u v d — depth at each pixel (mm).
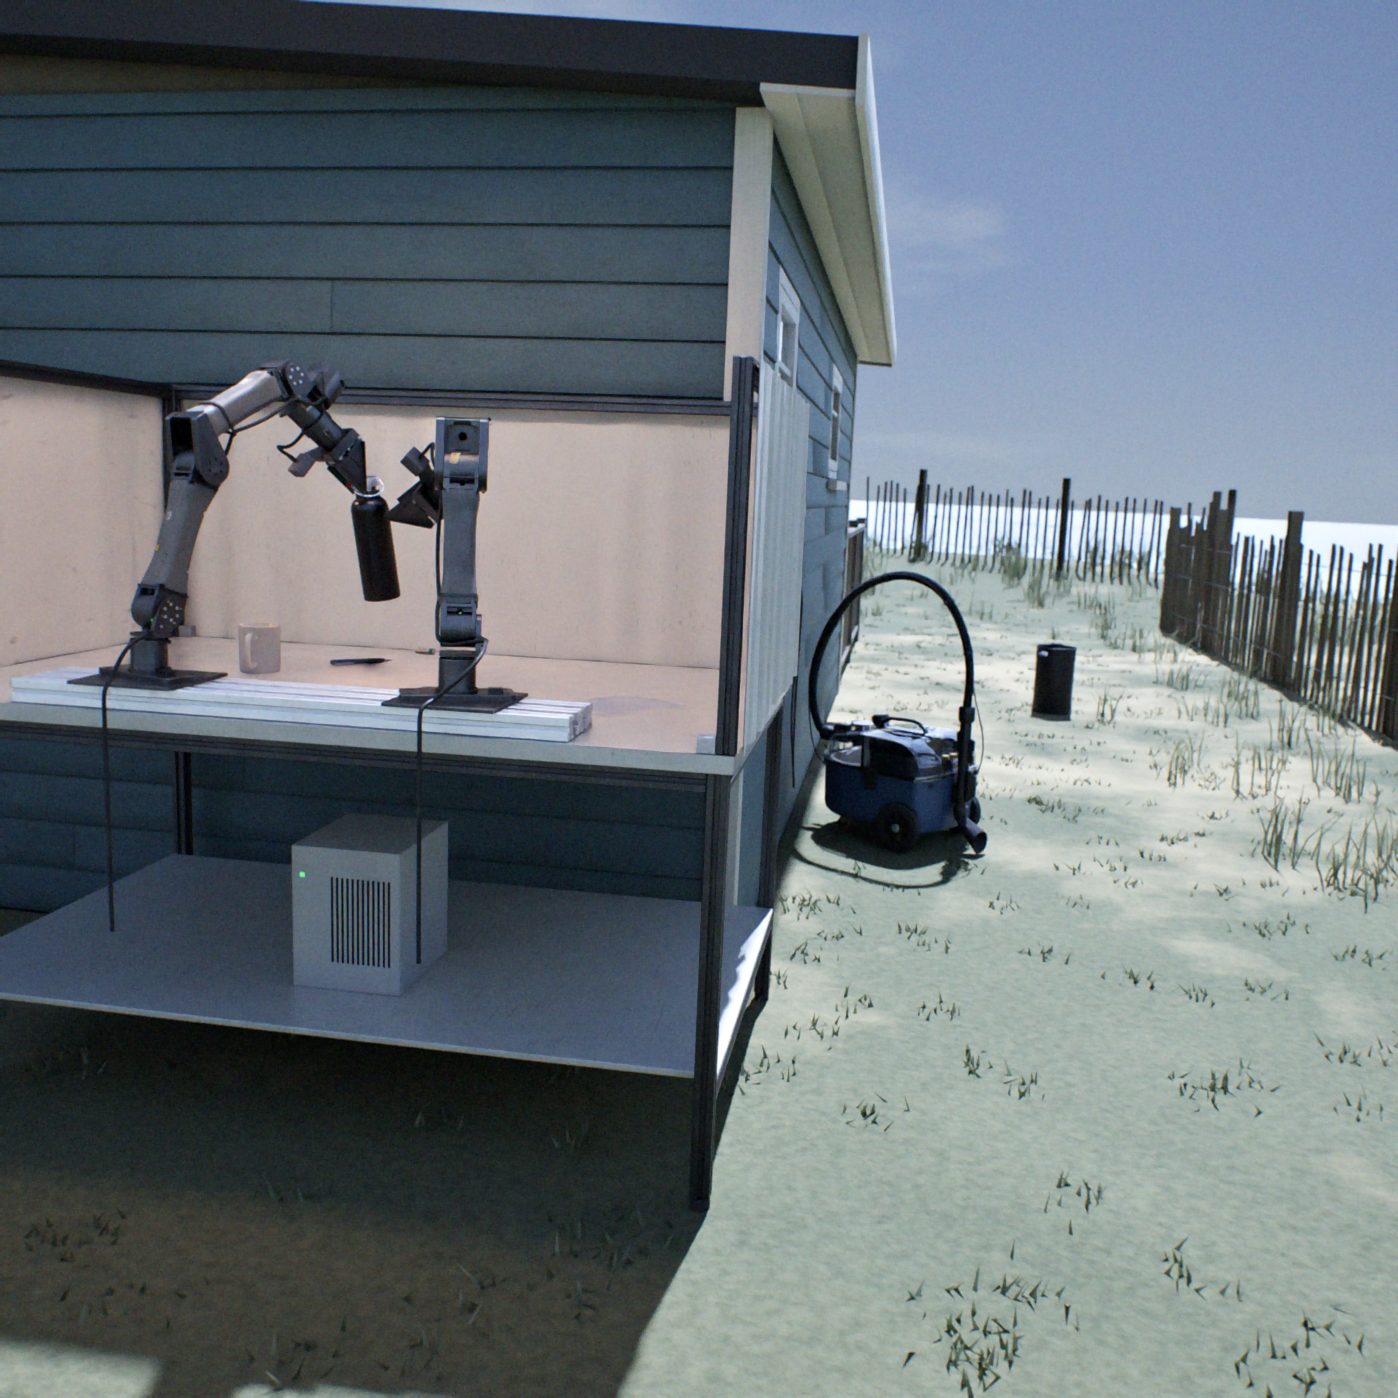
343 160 2915
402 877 2309
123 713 2095
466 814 3113
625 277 2856
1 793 3304
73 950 2482
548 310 2897
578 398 2837
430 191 2899
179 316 3033
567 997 2366
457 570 2082
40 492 2602
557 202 2857
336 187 2931
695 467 2862
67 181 3031
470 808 3102
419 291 2938
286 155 2934
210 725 2074
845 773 4407
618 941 2672
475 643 2071
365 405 2953
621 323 2874
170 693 2090
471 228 2899
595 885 3088
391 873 2299
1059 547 15816
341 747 2056
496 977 2447
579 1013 2296
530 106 2831
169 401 2992
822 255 4374
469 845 3119
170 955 2481
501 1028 2218
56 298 3077
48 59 3002
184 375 3051
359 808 3154
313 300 2979
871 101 2819
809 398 4386
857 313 5680
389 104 2879
